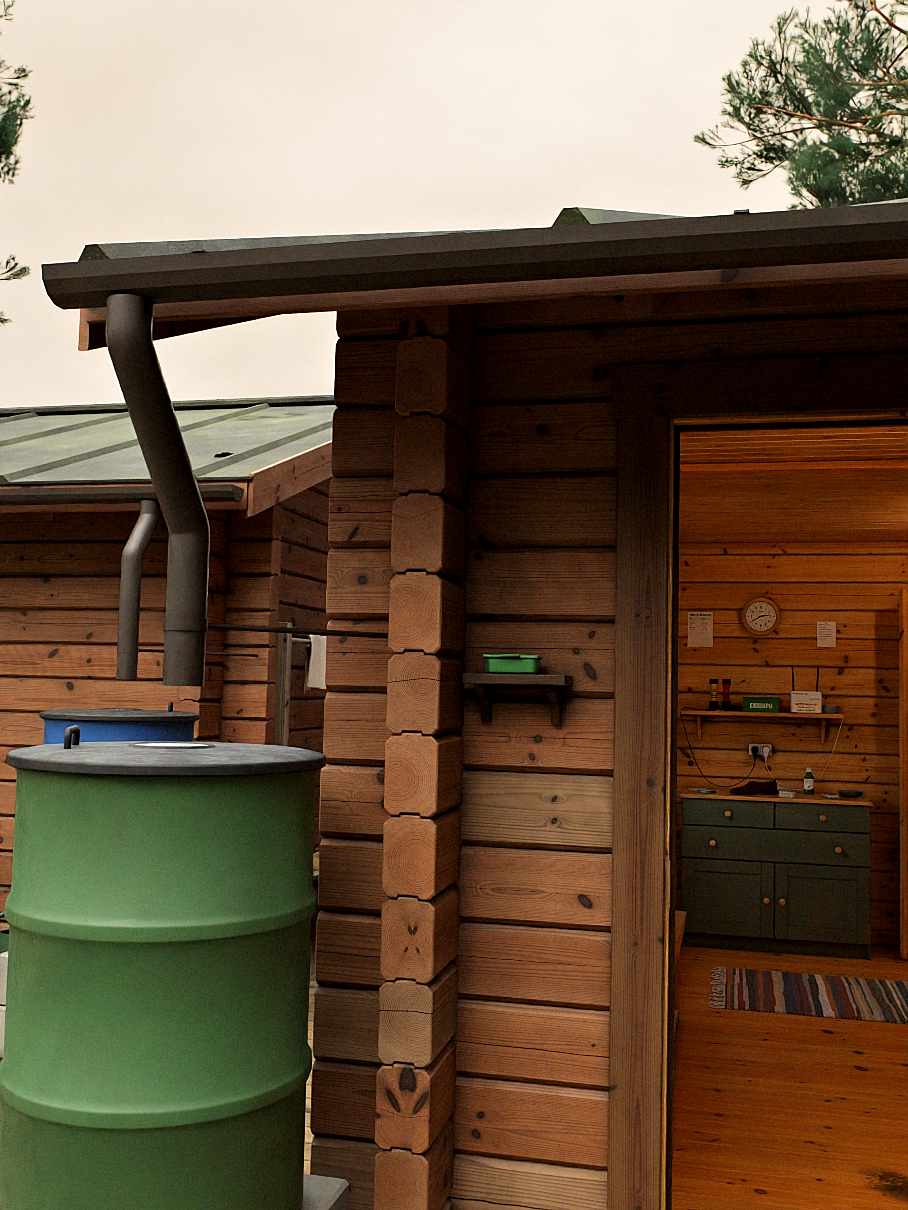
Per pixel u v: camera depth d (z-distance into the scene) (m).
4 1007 4.208
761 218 1.722
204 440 6.071
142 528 4.631
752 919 6.217
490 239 1.821
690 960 5.984
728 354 2.441
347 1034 2.524
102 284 1.995
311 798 2.218
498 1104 2.434
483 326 2.582
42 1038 1.973
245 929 2.013
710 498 5.237
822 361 2.373
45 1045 1.969
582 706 2.457
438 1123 2.321
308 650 5.986
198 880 1.980
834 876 6.131
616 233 1.774
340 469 2.629
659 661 2.408
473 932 2.475
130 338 1.991
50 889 1.990
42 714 4.335
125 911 1.951
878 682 6.545
